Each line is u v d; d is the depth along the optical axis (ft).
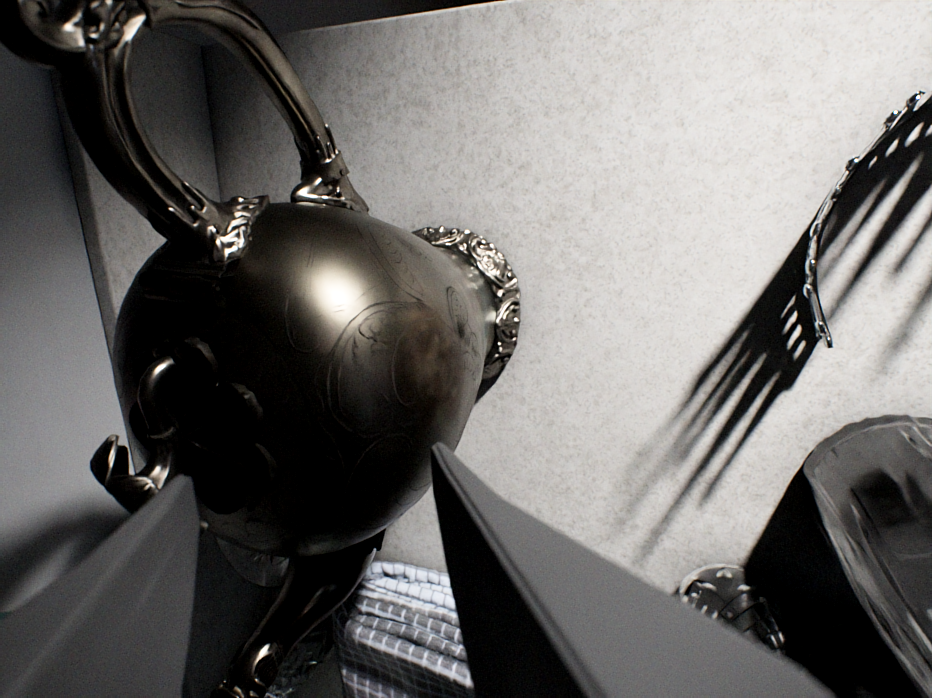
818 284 0.818
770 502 0.946
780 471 0.923
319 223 0.538
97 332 1.088
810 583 0.959
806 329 0.843
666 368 0.953
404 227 1.091
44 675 0.175
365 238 0.555
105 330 1.094
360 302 0.495
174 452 0.491
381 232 0.592
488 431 1.152
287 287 0.475
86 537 1.126
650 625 0.181
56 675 0.181
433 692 1.156
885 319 0.796
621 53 0.837
